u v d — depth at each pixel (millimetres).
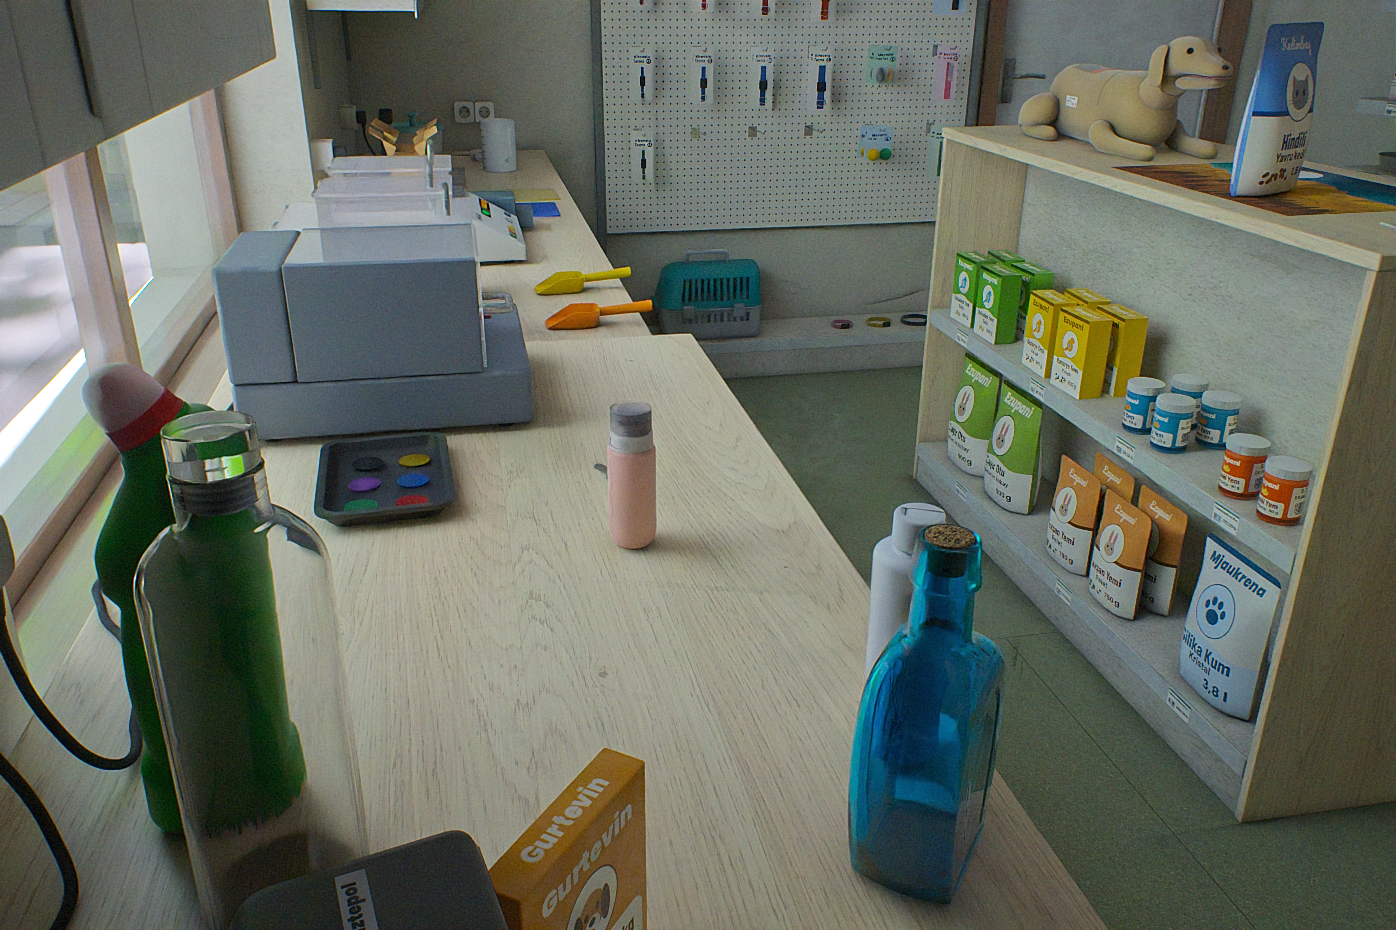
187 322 2086
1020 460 2752
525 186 3224
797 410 3823
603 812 476
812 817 653
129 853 625
